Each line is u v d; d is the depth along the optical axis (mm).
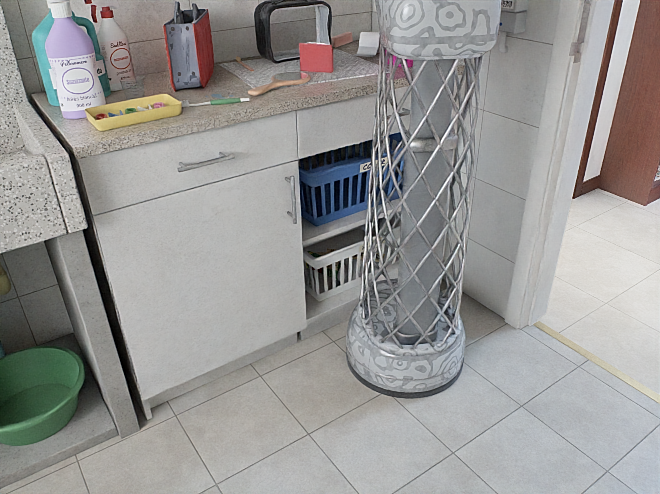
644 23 2581
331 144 1634
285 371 1871
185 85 1558
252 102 1464
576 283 2279
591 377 1814
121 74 1589
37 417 1493
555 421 1660
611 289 2238
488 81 1807
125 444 1616
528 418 1673
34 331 1921
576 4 1463
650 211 2817
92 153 1231
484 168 1941
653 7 2524
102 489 1485
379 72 1439
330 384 1815
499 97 1791
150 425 1677
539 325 2048
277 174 1568
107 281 1441
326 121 1588
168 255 1475
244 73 1726
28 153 1433
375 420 1681
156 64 1782
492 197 1952
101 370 1491
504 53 1721
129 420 1618
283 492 1473
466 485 1479
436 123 1364
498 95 1792
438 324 1786
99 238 1343
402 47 1202
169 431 1656
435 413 1700
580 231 2651
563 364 1871
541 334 2008
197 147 1392
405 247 1541
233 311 1686
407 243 1530
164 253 1465
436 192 1450
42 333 1941
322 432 1645
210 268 1571
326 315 2028
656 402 1712
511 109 1767
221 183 1476
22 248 1779
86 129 1305
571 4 1474
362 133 1684
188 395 1782
